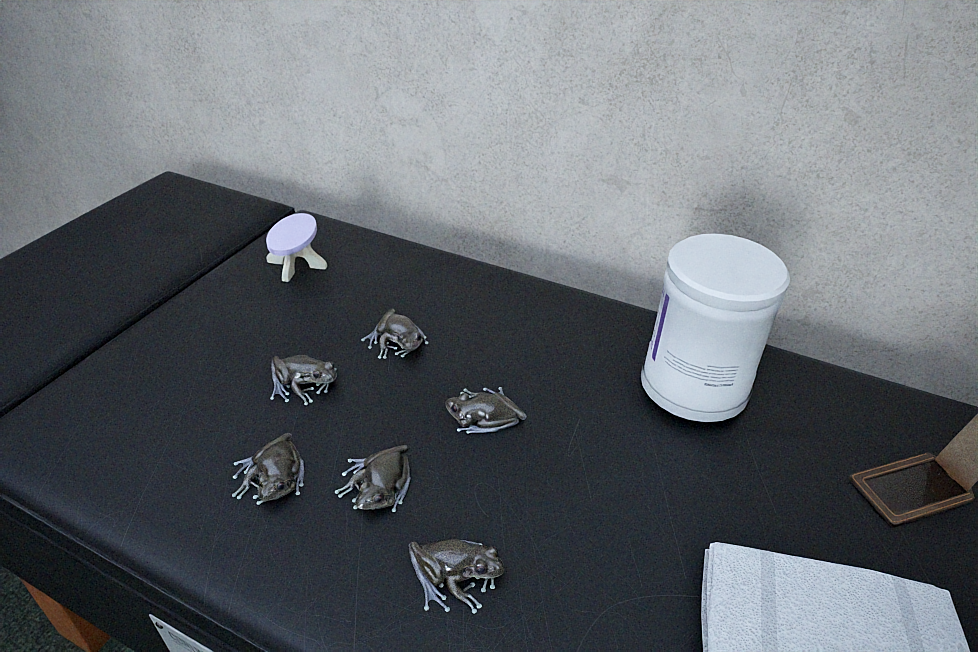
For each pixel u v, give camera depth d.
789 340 1.017
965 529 0.667
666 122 0.908
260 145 1.234
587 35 0.885
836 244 0.906
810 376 0.838
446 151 1.077
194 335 0.873
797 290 0.966
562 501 0.687
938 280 0.877
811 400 0.806
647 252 1.032
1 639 1.229
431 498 0.686
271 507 0.673
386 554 0.635
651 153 0.941
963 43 0.723
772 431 0.765
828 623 0.547
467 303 0.939
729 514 0.677
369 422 0.764
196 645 0.653
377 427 0.758
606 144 0.961
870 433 0.766
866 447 0.749
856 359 0.989
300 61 1.093
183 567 0.619
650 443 0.749
